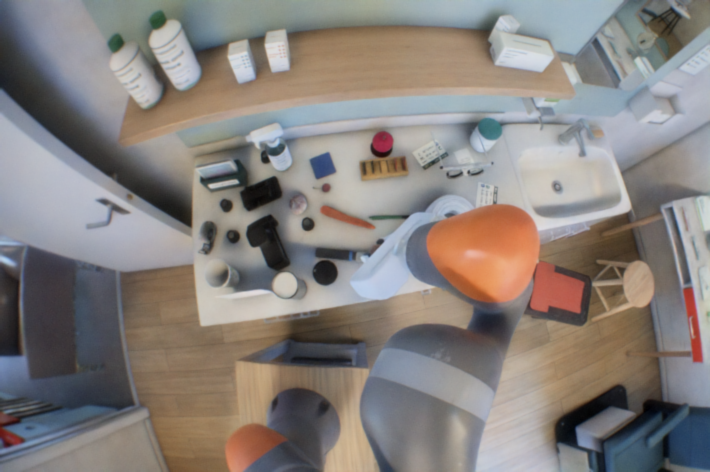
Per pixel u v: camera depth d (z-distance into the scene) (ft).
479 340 1.016
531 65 2.123
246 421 2.373
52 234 1.664
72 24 0.629
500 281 1.188
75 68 0.907
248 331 4.713
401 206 3.141
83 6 0.604
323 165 3.004
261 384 2.540
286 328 4.939
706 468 3.348
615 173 4.252
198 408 3.977
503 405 5.607
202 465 3.611
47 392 2.245
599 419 5.653
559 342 6.275
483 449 5.254
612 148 5.706
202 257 2.448
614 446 4.119
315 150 3.038
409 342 0.951
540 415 5.737
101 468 1.616
